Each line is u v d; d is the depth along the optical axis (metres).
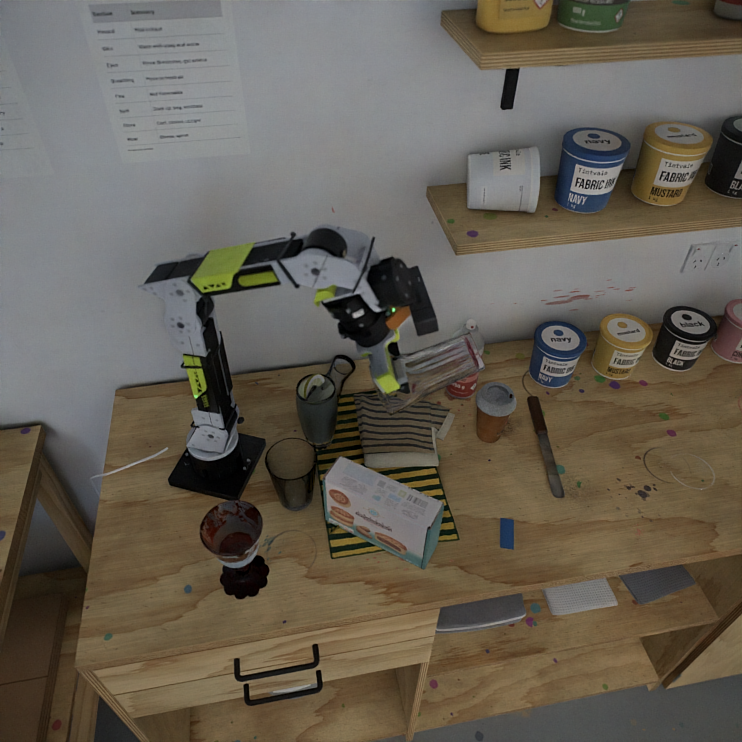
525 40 0.840
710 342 1.459
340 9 0.918
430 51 0.983
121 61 0.912
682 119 1.150
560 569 1.046
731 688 1.740
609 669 1.691
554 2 0.965
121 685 1.009
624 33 0.864
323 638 1.024
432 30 0.961
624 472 1.190
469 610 1.361
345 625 1.004
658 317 1.523
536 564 1.052
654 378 1.372
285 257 0.794
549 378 1.327
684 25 0.892
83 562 1.672
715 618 1.394
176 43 0.909
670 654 1.606
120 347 1.287
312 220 1.159
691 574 1.470
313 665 1.009
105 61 0.908
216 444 1.094
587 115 1.110
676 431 1.264
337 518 1.080
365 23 0.937
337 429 1.262
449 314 1.390
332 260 0.760
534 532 1.096
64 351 1.268
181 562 1.052
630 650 1.727
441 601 1.006
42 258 1.113
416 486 1.164
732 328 1.362
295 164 1.075
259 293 1.254
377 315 0.852
